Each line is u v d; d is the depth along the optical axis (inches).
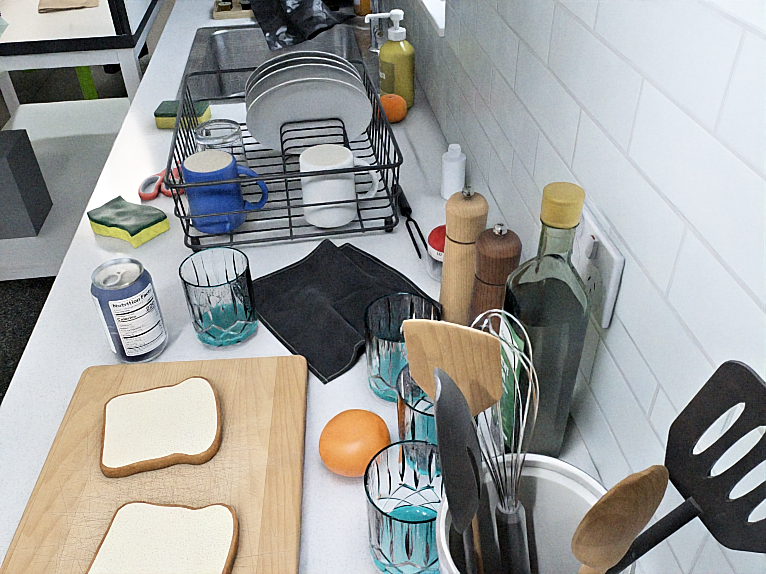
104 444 25.77
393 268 36.62
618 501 11.58
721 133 16.09
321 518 24.59
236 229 40.16
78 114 120.97
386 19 62.63
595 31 22.47
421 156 47.11
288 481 24.86
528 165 30.77
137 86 72.87
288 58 43.13
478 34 37.36
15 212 86.79
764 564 15.97
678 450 14.17
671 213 18.71
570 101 25.16
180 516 23.21
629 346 22.10
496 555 21.46
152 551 22.19
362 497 25.26
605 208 22.96
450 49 44.80
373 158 47.03
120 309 28.88
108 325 29.56
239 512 23.87
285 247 38.54
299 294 34.91
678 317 18.84
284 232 39.79
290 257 37.74
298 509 23.96
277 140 44.22
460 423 11.87
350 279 34.79
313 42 72.36
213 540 22.46
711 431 17.71
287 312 33.85
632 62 20.13
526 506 19.86
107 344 32.33
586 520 11.99
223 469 25.35
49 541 23.13
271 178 35.05
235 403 27.98
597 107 22.86
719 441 13.06
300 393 28.35
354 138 44.81
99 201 43.14
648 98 19.38
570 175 25.83
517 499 18.63
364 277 35.15
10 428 28.31
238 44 71.55
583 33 23.44
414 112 53.09
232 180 34.81
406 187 43.70
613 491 11.52
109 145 110.63
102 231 39.64
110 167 46.82
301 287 35.39
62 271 37.16
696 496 14.09
